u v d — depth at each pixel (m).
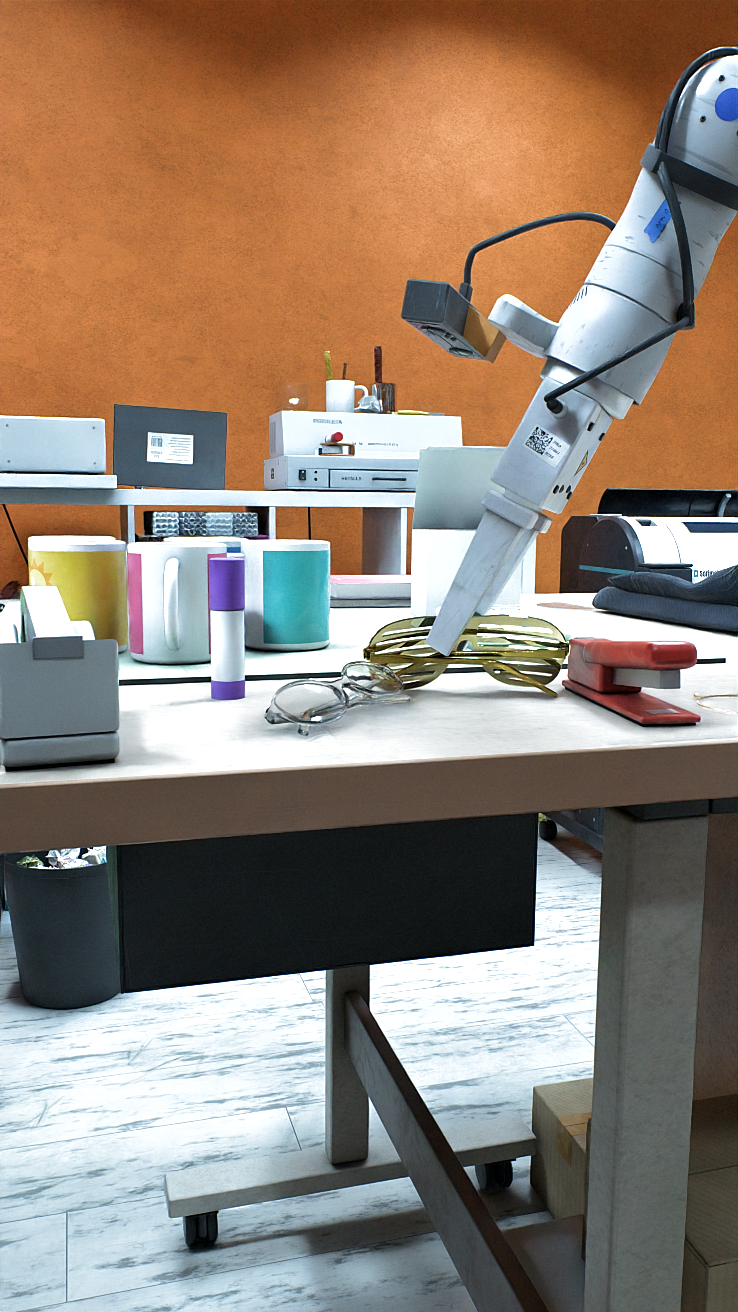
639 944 0.696
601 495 3.606
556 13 3.327
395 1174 1.582
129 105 3.021
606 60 3.394
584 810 3.177
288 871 1.079
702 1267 0.896
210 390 3.196
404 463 2.767
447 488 1.241
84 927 2.236
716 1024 1.532
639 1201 0.726
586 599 1.565
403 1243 1.562
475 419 3.443
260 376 3.231
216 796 0.535
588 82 3.388
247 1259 1.525
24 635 0.635
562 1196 1.584
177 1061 2.066
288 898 1.083
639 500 3.318
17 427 2.386
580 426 0.682
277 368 3.242
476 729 0.642
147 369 3.137
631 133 3.452
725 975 1.507
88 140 3.004
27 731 0.528
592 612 1.370
